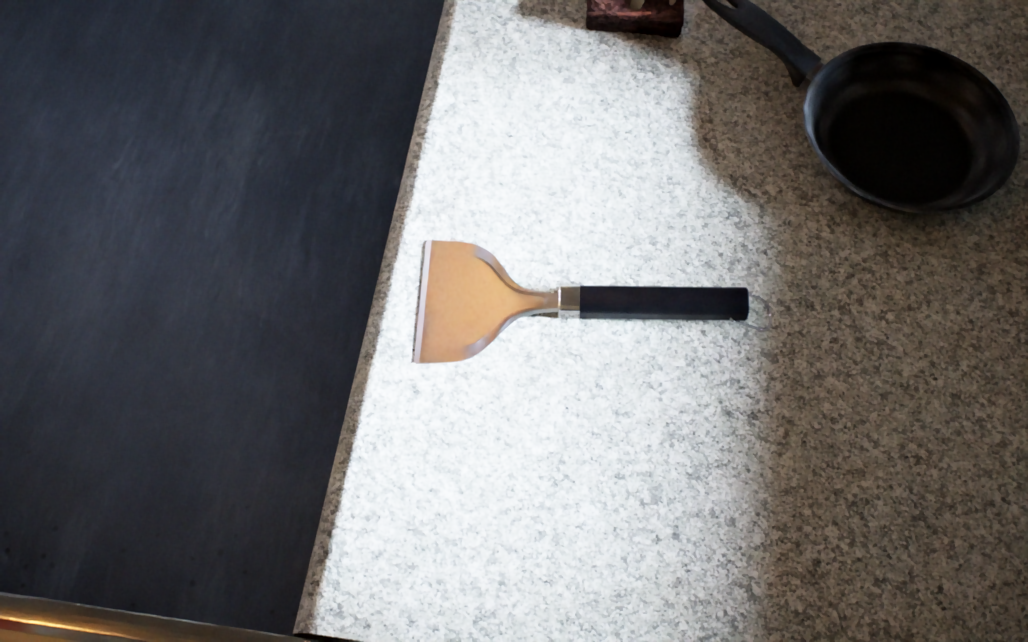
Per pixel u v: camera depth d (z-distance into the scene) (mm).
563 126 1080
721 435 929
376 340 965
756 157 1068
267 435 1890
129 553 1787
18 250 2052
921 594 869
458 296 981
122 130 2189
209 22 2328
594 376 952
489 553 876
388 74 2273
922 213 1012
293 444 1883
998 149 1052
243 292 2021
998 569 880
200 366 1948
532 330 972
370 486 901
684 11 1156
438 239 1015
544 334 971
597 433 927
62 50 2282
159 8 2343
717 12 1097
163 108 2217
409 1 2370
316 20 2338
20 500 1825
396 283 992
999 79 1122
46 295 2008
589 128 1080
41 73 2252
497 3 1155
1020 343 978
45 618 849
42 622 848
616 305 958
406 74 2274
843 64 1085
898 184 1051
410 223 1022
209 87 2245
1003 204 1049
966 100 1086
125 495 1833
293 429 1896
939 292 1001
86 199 2109
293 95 2241
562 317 971
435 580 865
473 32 1135
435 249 1006
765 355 966
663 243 1019
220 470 1858
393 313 977
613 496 901
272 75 2264
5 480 1840
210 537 1803
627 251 1014
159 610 1745
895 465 920
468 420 930
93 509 1820
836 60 1078
